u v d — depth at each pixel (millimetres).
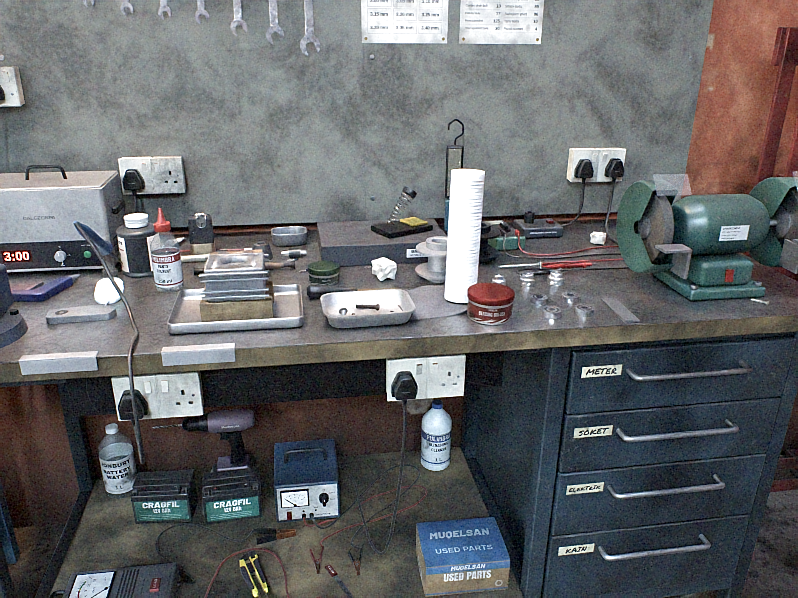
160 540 1731
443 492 1921
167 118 1611
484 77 1692
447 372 1253
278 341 1175
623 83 1753
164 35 1542
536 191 1828
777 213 1413
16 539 1895
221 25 1553
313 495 1763
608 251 1658
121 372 1134
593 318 1279
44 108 1560
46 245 1440
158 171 1615
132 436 1963
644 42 1722
